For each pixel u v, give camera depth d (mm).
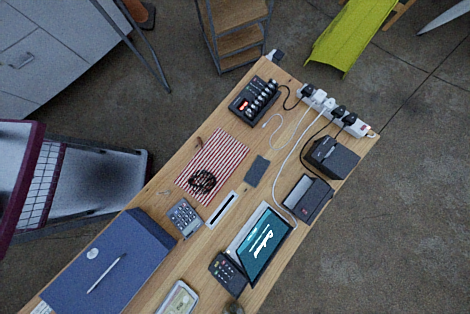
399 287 1452
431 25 1726
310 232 1506
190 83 1739
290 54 1790
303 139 864
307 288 1441
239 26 1314
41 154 1095
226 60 1708
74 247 1497
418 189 1570
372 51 1786
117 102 1702
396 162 1607
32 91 1456
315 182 738
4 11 1172
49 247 1500
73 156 1463
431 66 1752
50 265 1480
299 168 840
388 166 1601
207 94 1720
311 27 1835
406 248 1495
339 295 1437
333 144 759
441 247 1500
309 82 1739
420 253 1491
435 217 1535
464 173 1593
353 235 1505
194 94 1720
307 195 729
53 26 1321
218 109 891
